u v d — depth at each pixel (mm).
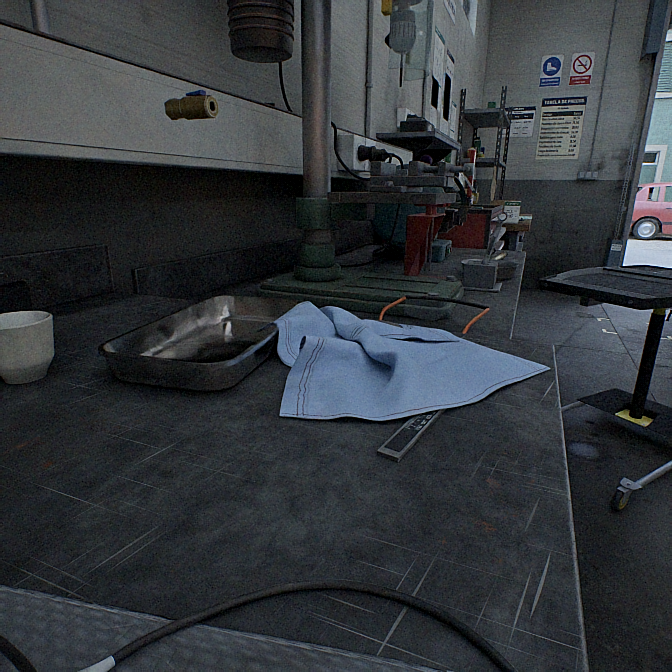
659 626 1172
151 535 232
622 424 2203
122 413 357
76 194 707
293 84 1262
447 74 3098
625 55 4356
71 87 493
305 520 244
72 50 489
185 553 221
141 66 574
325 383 398
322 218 925
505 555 222
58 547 223
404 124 1934
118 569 211
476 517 247
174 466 290
